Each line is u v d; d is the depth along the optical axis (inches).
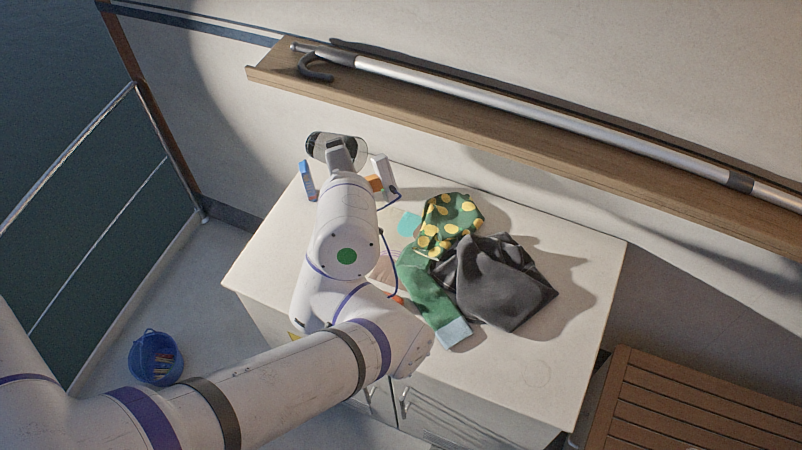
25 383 15.40
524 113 38.94
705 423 50.03
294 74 43.32
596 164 36.99
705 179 35.99
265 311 49.56
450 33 39.16
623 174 36.42
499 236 48.08
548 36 35.67
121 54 60.66
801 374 51.16
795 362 50.11
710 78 32.13
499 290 44.69
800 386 52.90
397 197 37.18
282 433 23.29
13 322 17.96
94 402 16.77
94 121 59.22
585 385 40.81
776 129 32.26
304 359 25.15
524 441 47.49
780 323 46.73
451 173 52.06
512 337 43.40
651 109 36.32
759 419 49.59
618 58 34.45
